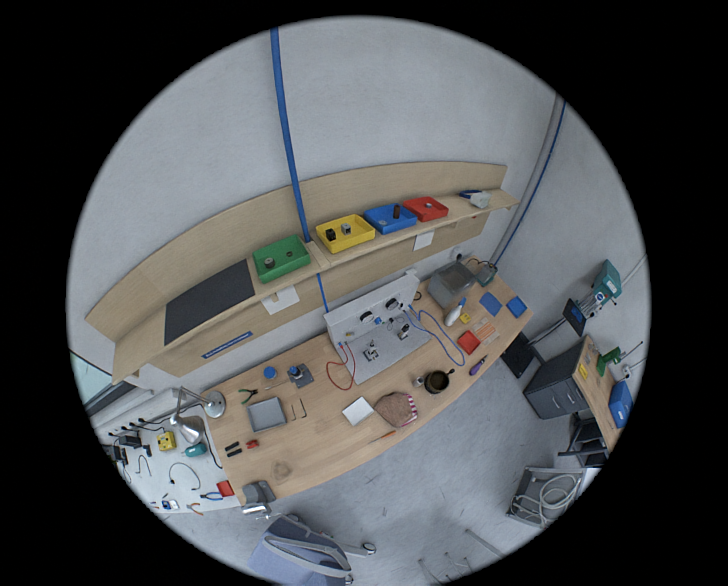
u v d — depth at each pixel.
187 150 0.250
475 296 1.315
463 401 1.693
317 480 0.708
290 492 0.657
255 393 0.947
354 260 0.865
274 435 0.831
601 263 0.825
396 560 0.746
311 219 0.600
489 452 1.349
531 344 1.753
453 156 0.667
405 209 0.660
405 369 1.040
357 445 0.819
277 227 0.554
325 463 0.763
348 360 1.064
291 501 1.157
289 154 0.369
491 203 0.828
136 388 0.639
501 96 0.421
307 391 0.975
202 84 0.143
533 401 1.456
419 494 1.201
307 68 0.230
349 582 0.525
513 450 1.304
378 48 0.218
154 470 0.576
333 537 0.871
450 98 0.416
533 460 1.169
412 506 1.132
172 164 0.249
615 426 0.503
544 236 1.321
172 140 0.205
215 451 0.800
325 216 0.619
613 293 0.604
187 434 0.474
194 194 0.343
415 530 0.964
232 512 0.969
